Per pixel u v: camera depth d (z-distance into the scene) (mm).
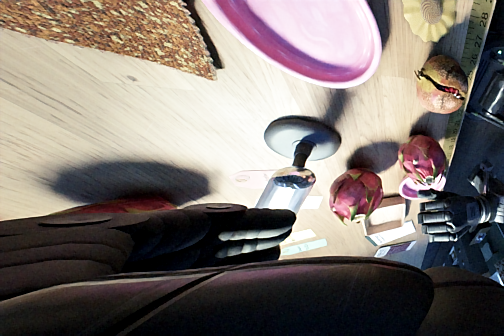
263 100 248
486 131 1765
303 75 216
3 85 202
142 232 61
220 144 271
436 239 313
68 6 178
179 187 299
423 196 295
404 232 670
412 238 760
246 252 91
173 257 75
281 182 214
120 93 217
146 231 61
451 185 2282
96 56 199
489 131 1780
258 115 258
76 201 278
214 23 197
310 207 414
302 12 199
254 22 194
